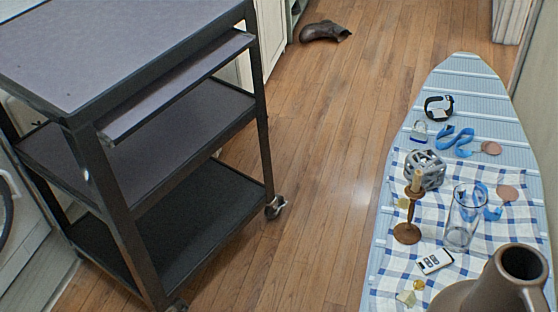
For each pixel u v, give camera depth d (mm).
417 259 1005
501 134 1267
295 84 2934
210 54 1460
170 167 1556
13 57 1347
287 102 2819
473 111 1336
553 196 1341
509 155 1213
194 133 1663
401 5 3519
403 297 960
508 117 1311
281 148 2557
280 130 2655
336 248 2107
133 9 1496
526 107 1880
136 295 1810
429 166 1110
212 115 1723
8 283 2039
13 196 1916
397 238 1054
